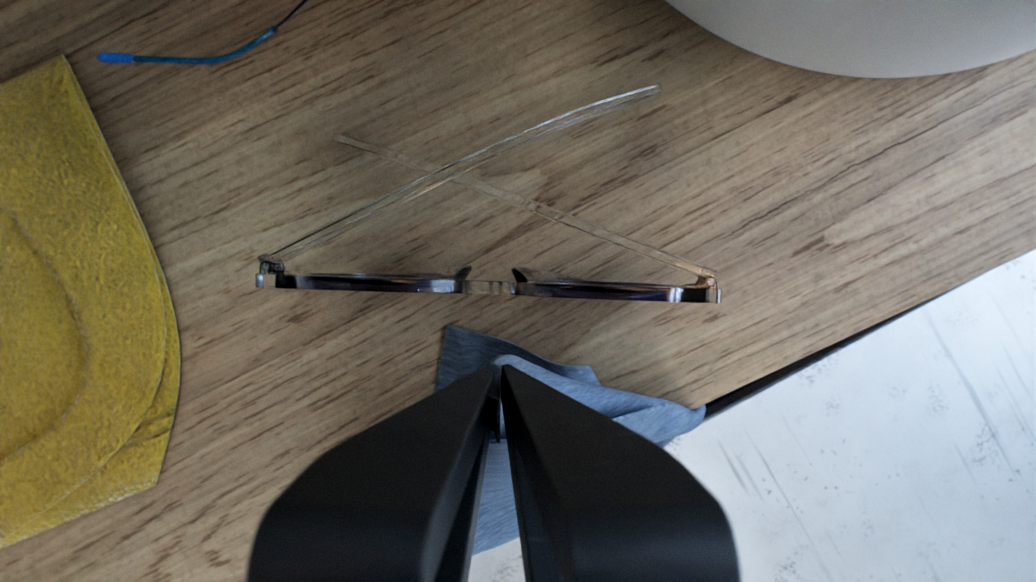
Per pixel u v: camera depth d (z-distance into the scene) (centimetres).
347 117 23.4
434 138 23.4
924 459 33.5
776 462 33.7
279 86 23.5
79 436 24.1
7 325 24.2
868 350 33.2
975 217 22.9
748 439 33.7
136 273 23.5
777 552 34.0
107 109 23.7
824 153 22.9
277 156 23.6
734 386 23.6
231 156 23.7
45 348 24.2
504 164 23.4
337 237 23.7
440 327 23.8
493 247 23.6
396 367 24.0
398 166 23.5
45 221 23.6
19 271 24.1
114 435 24.0
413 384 24.0
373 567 6.7
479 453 12.3
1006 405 33.2
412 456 8.7
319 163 23.6
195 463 24.5
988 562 33.7
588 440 9.3
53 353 24.2
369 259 23.8
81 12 23.5
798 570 34.1
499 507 22.7
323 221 23.7
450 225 23.6
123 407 23.9
